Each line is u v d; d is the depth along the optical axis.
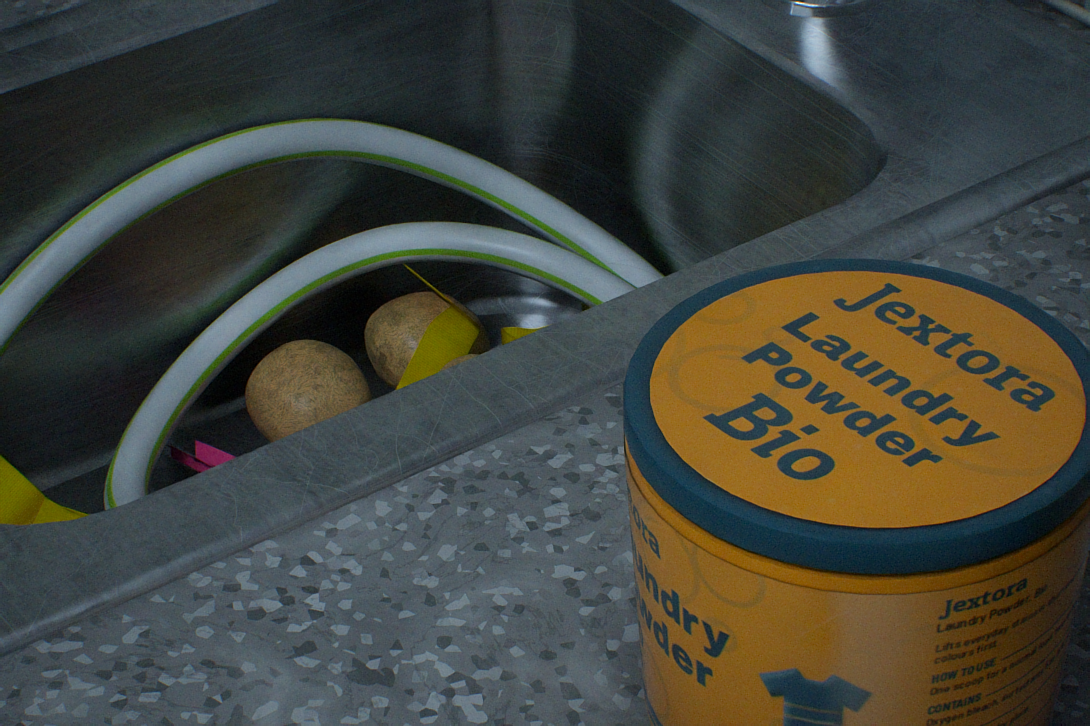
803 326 0.669
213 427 1.096
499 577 0.753
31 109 0.995
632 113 1.080
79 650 0.731
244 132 1.045
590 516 0.774
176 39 1.020
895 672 0.623
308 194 1.088
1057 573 0.628
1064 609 0.644
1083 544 0.637
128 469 1.009
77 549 0.763
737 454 0.626
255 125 1.058
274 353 1.074
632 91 1.075
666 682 0.667
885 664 0.621
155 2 1.033
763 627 0.623
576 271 1.072
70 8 1.029
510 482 0.788
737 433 0.633
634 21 1.059
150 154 1.035
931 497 0.612
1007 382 0.648
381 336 1.092
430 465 0.795
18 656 0.729
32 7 1.037
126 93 1.017
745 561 0.613
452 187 1.099
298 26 1.050
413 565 0.758
